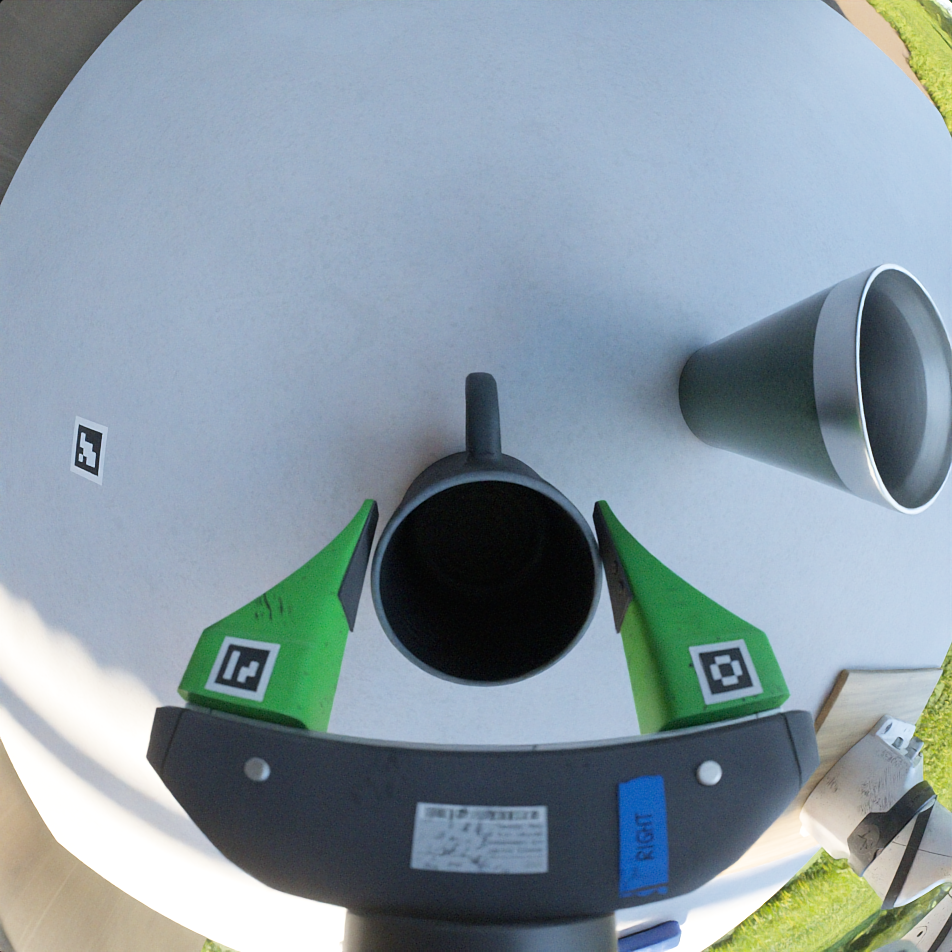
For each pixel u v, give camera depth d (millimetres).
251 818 62
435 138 217
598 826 64
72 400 227
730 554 254
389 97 211
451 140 217
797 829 297
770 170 221
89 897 331
